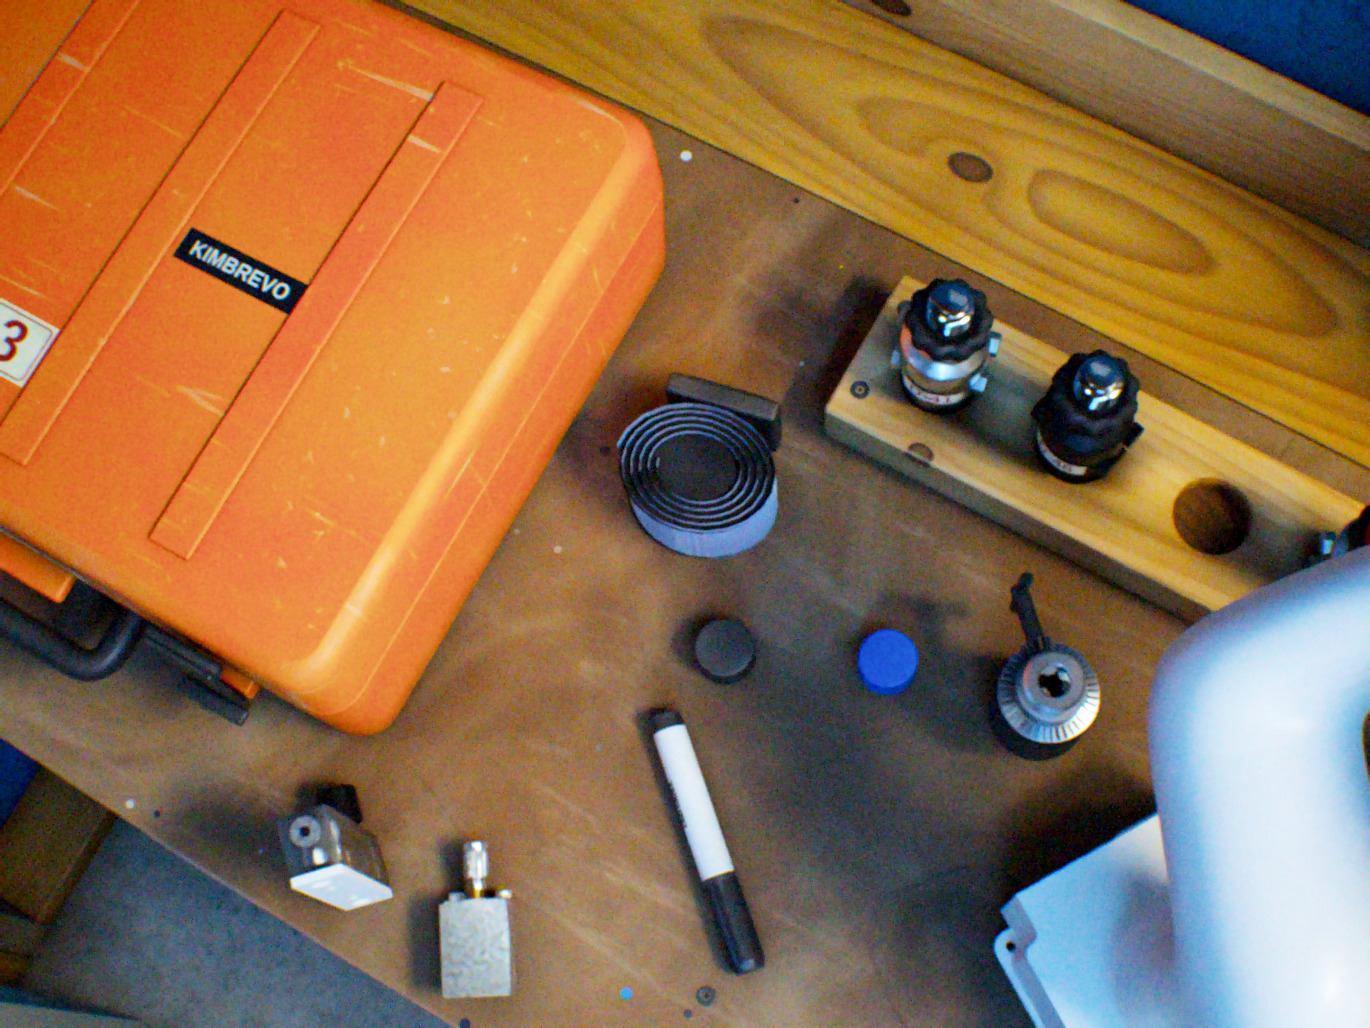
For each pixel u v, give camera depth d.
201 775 0.959
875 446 0.963
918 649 0.952
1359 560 0.613
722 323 1.016
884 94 1.053
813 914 0.914
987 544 0.966
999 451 0.941
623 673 0.960
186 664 0.849
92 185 0.914
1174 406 0.982
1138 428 0.889
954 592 0.960
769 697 0.950
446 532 0.883
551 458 0.999
